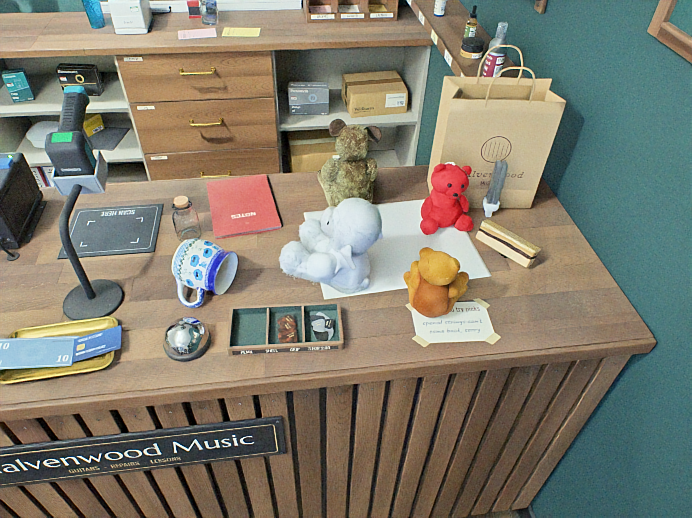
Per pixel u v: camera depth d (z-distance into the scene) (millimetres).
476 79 1153
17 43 2023
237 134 2362
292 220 1215
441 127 1212
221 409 978
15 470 998
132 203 1245
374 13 2268
